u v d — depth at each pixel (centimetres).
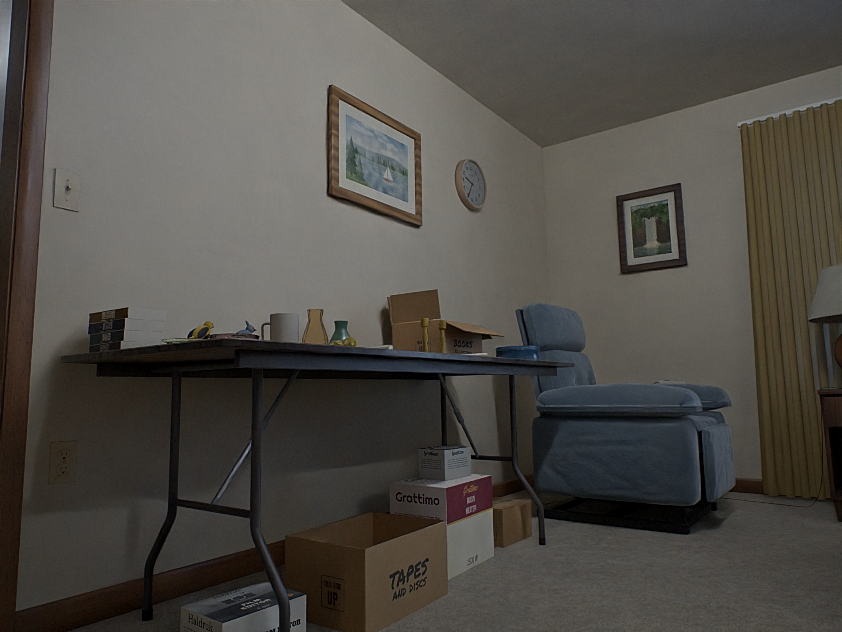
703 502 304.0
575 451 275.8
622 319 404.5
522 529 250.8
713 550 229.4
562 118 403.4
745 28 305.9
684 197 387.7
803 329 328.2
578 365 319.2
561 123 411.0
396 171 297.8
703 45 320.4
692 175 386.0
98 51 183.8
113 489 175.6
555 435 282.8
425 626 160.2
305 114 253.2
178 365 169.3
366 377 254.5
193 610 141.5
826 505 310.7
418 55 324.8
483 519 222.4
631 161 410.7
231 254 216.5
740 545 235.0
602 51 324.3
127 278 184.7
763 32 309.7
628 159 412.0
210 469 201.8
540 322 309.5
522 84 357.6
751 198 349.8
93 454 171.9
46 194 168.1
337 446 250.6
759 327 340.9
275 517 221.6
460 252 343.7
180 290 198.8
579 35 309.2
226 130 219.7
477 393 344.7
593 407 270.5
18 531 154.2
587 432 273.2
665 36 311.6
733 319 364.2
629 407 261.0
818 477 317.9
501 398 366.7
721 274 370.5
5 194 165.7
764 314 346.4
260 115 233.3
